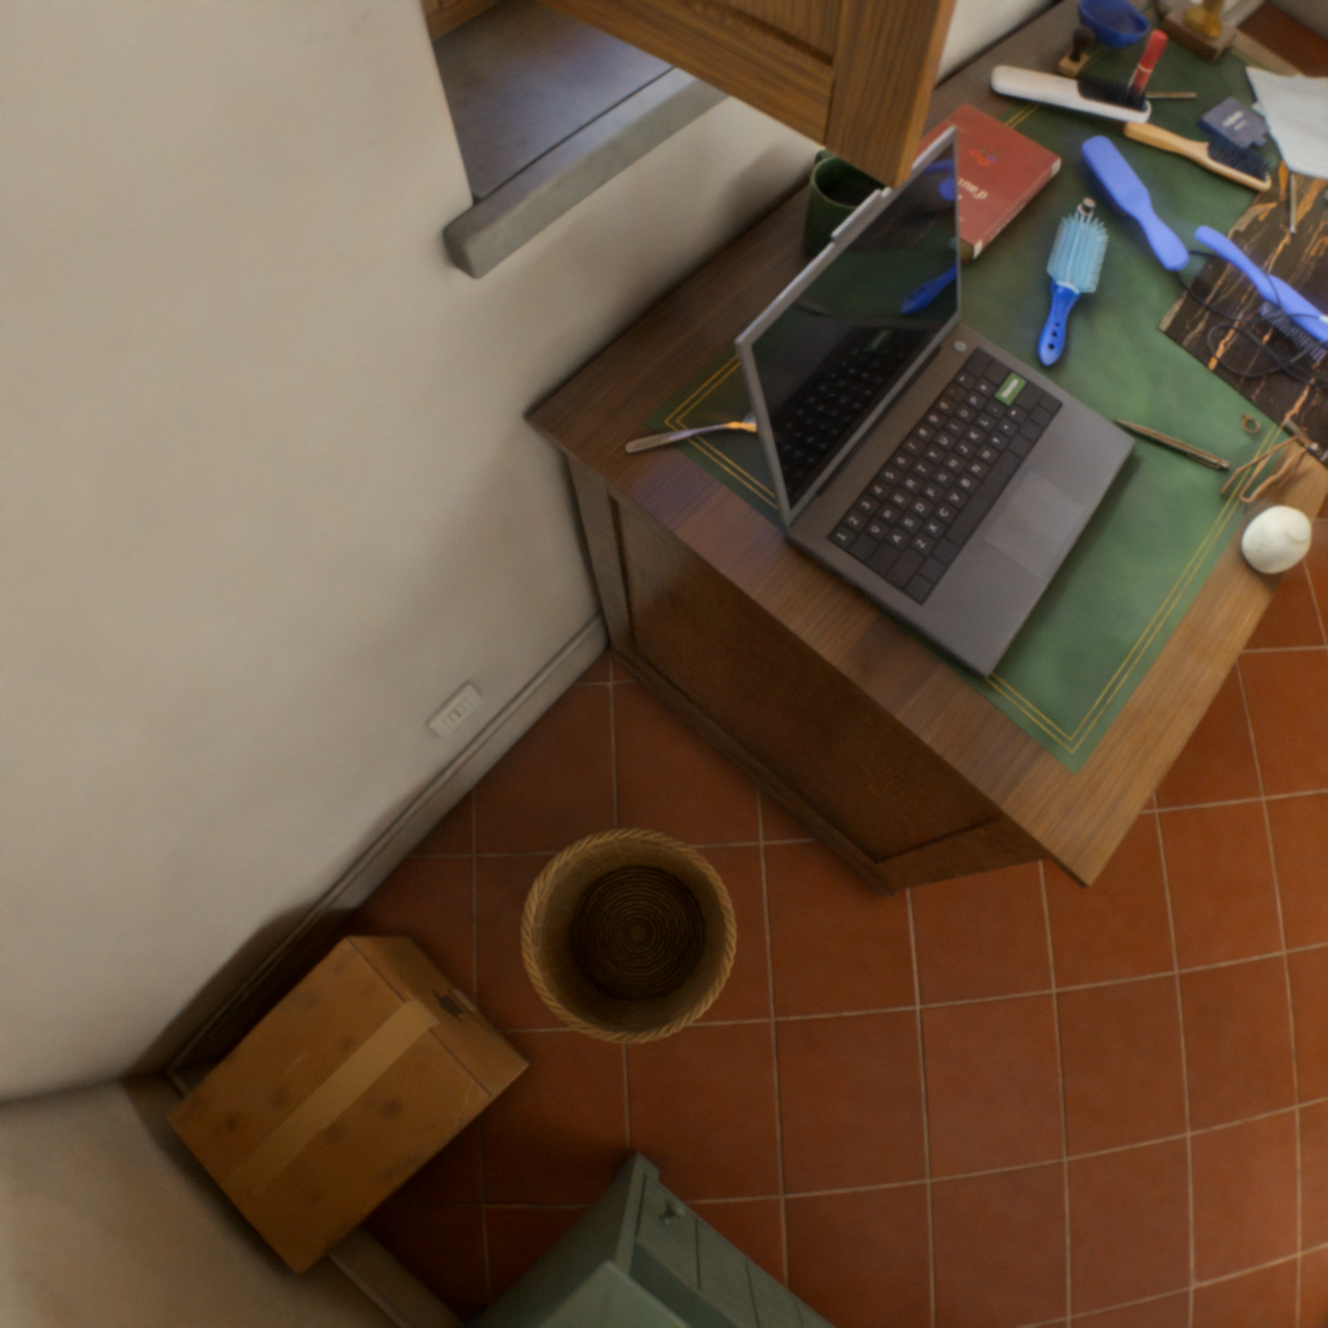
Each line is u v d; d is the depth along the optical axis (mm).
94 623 558
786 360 628
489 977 1403
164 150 370
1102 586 770
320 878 1246
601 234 727
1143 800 712
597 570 1174
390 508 773
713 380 834
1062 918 1421
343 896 1338
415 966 1293
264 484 616
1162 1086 1330
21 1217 725
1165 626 758
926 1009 1381
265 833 1002
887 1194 1294
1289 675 1544
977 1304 1231
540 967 1168
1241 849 1448
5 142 298
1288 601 1590
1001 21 996
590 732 1523
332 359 584
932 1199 1289
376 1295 1131
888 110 394
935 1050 1361
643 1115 1337
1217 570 775
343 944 1131
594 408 826
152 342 450
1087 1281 1234
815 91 416
